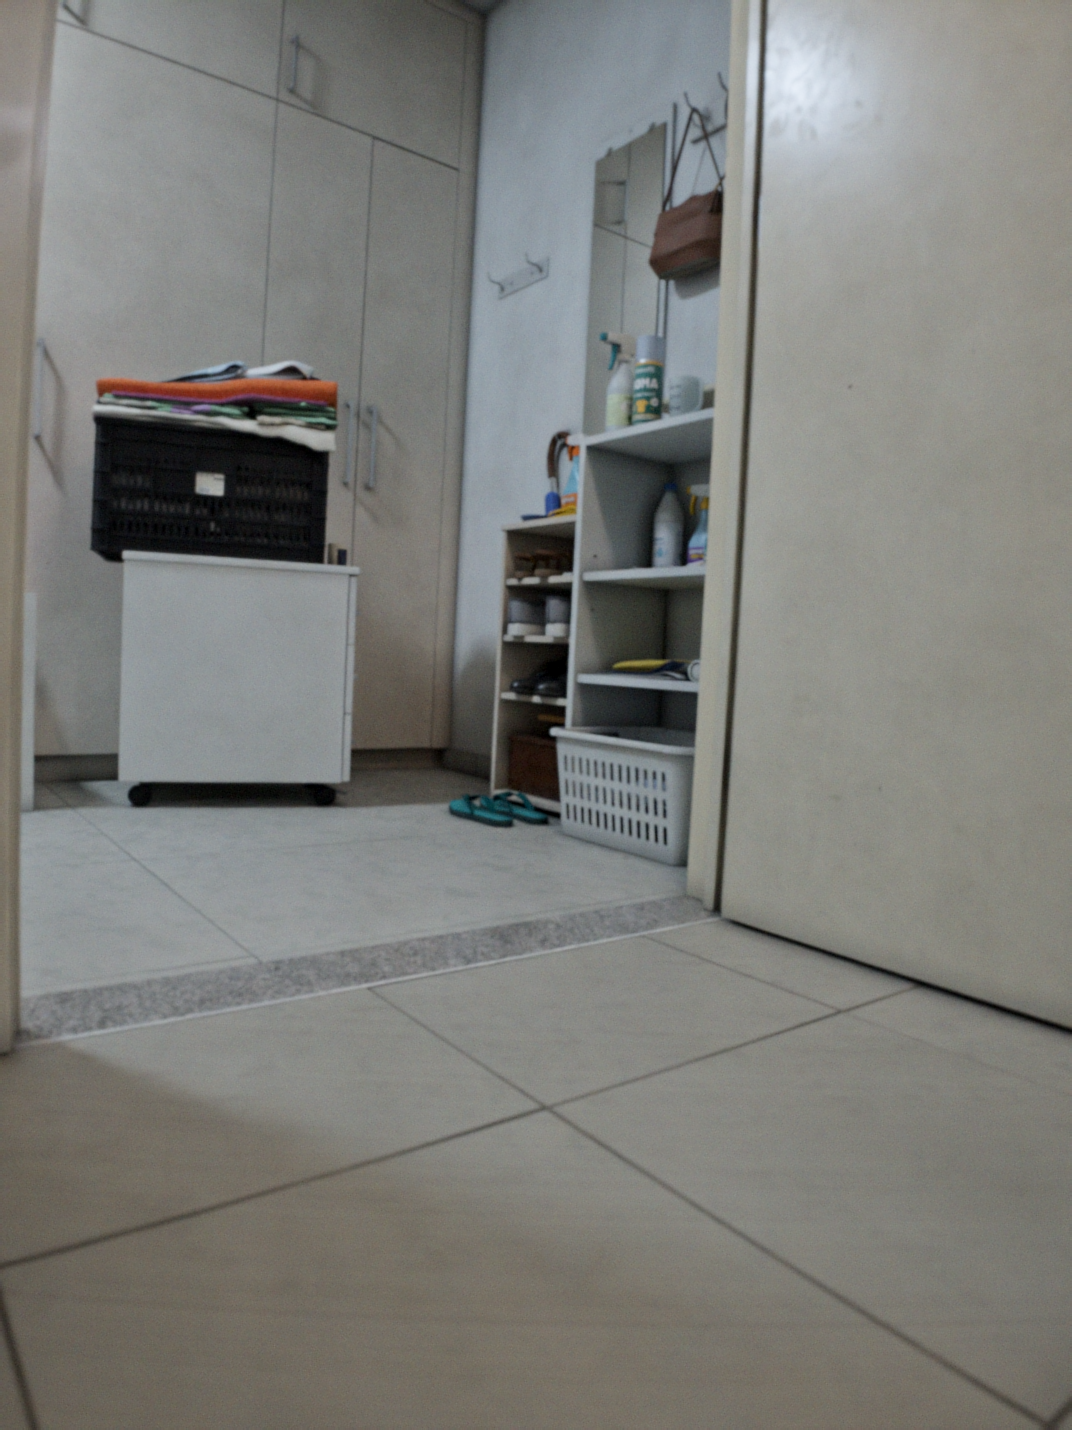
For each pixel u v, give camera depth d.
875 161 1.253
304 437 2.244
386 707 3.054
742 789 1.446
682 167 2.342
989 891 1.130
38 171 0.868
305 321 2.785
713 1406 0.491
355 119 2.823
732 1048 0.988
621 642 2.301
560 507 2.737
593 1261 0.617
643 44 2.454
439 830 2.118
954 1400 0.497
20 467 0.851
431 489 3.092
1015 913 1.104
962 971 1.156
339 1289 0.575
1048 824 1.074
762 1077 0.916
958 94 1.152
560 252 2.742
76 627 2.472
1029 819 1.092
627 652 2.316
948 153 1.166
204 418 2.184
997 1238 0.653
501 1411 0.483
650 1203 0.690
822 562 1.330
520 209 2.904
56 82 2.318
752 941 1.376
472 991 1.121
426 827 2.146
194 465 2.194
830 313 1.316
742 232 1.485
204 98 2.547
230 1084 0.844
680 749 1.814
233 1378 0.494
